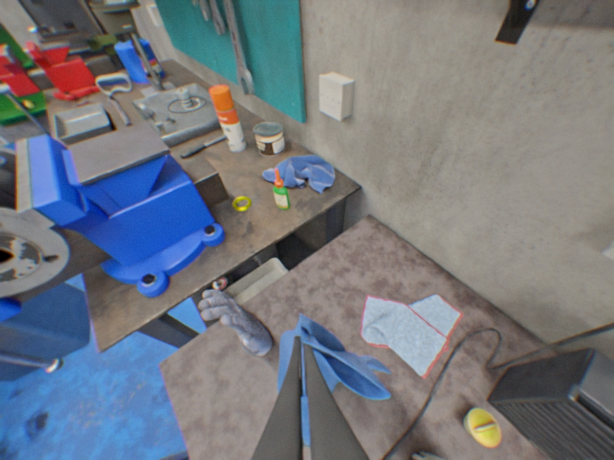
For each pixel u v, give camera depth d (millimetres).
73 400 1110
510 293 526
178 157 849
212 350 527
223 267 556
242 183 747
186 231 570
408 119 497
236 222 644
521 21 301
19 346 1041
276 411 94
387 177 633
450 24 360
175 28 1170
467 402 454
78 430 1041
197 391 479
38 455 993
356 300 588
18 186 352
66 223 360
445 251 610
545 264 436
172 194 491
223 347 530
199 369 504
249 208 676
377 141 594
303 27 586
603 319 410
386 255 667
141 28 1858
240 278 1283
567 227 380
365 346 522
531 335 525
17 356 549
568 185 352
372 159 641
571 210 365
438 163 496
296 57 606
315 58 609
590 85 287
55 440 1022
